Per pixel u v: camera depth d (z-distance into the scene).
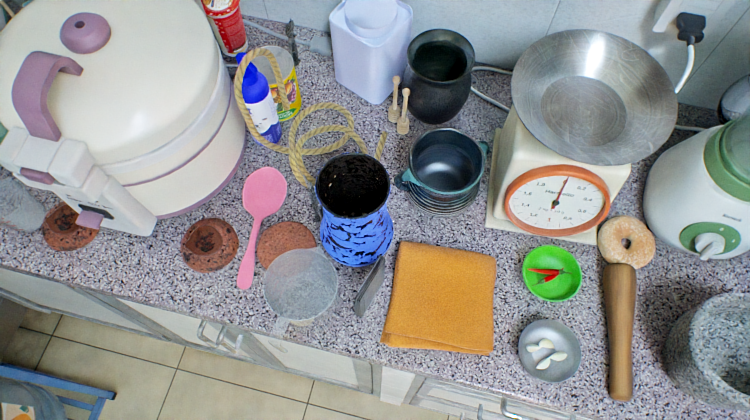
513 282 0.812
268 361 1.357
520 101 0.678
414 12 0.911
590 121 0.705
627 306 0.757
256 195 0.861
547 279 0.798
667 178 0.797
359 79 0.900
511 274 0.817
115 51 0.632
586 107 0.713
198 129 0.687
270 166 0.887
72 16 0.628
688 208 0.758
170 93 0.632
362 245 0.720
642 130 0.678
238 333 1.032
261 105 0.799
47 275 0.810
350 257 0.749
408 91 0.815
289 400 1.542
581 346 0.774
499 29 0.899
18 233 0.835
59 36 0.627
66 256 0.821
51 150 0.603
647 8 0.793
